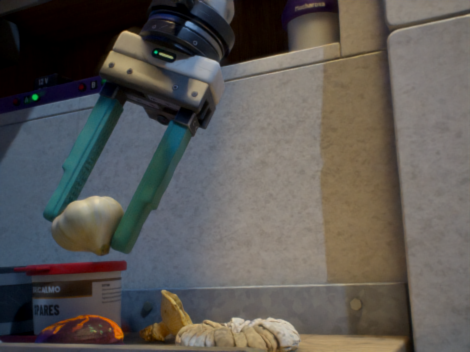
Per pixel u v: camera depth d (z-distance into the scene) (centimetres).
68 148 77.4
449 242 50.2
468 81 50.7
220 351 30.0
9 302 65.9
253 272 63.7
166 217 69.5
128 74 41.1
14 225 80.5
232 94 67.1
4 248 80.9
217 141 67.4
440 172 51.0
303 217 61.8
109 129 42.1
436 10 52.6
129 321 68.9
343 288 57.9
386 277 57.3
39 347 34.9
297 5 80.0
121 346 33.0
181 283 67.6
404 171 52.4
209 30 41.2
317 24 79.3
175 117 40.5
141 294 68.6
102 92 41.8
